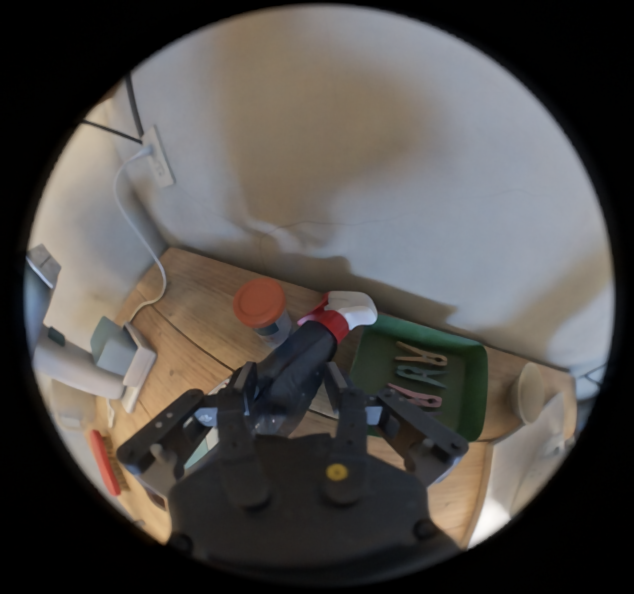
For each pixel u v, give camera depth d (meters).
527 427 0.074
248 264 0.300
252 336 0.208
